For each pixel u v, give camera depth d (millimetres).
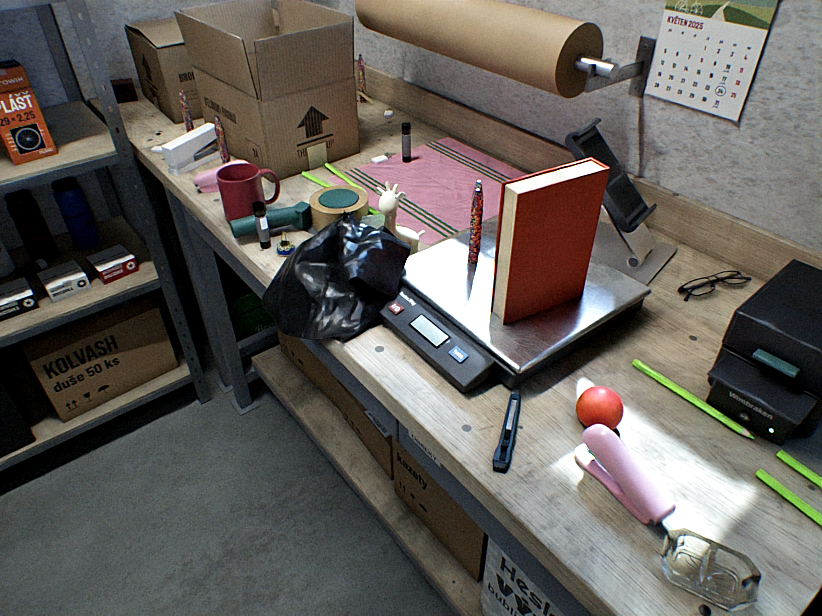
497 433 756
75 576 1541
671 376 831
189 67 1513
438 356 832
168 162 1324
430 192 1256
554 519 661
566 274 844
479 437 751
